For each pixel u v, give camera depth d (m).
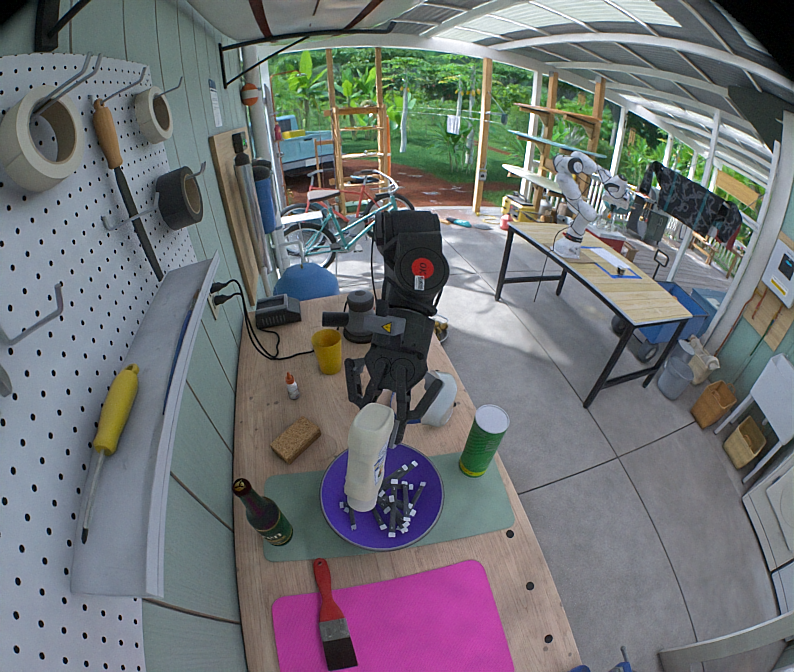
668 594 1.132
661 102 2.070
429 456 0.754
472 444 0.632
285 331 1.065
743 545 1.145
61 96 0.093
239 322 1.082
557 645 0.470
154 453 0.249
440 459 0.747
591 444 1.777
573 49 1.680
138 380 0.307
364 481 0.402
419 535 0.572
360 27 0.762
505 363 2.225
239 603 0.555
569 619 1.181
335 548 0.628
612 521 1.460
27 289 0.162
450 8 1.355
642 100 2.483
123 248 0.328
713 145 1.024
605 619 1.142
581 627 1.144
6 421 0.140
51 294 0.196
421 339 0.398
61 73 0.090
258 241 1.204
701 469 1.568
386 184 3.712
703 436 1.732
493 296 2.772
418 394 0.873
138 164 0.334
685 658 0.749
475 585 0.565
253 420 0.837
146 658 0.242
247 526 0.659
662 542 1.327
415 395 0.871
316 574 0.582
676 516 1.404
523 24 1.408
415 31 2.195
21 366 0.161
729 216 0.944
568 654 0.454
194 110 0.593
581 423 1.879
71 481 0.209
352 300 0.922
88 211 0.237
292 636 0.514
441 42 2.249
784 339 1.113
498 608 0.535
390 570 0.598
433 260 0.330
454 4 1.292
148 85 0.289
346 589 0.573
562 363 2.222
